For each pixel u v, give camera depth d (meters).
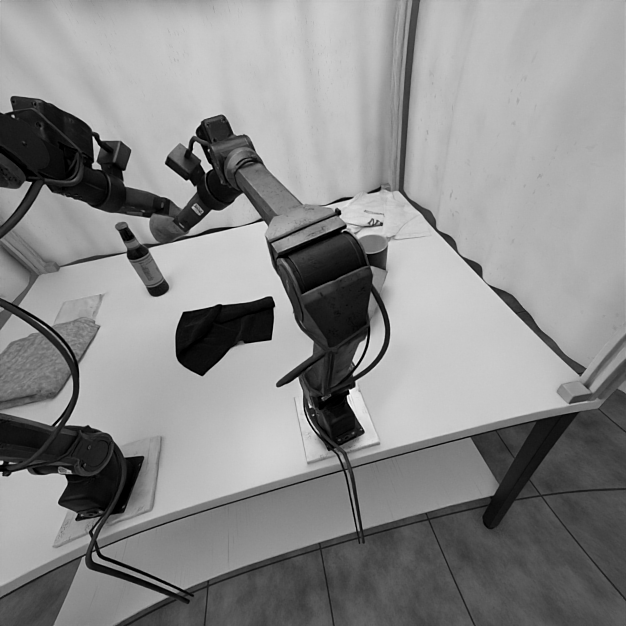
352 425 0.620
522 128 0.714
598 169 0.600
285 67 1.045
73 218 1.212
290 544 1.083
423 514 1.287
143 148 1.098
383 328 0.847
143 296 1.090
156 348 0.918
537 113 0.667
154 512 0.629
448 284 0.921
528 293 0.801
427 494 1.121
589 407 0.671
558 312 0.719
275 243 0.351
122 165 0.619
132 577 0.681
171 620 1.216
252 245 1.208
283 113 1.118
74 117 0.553
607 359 0.599
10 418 0.474
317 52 1.040
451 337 0.797
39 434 0.504
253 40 0.990
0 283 1.145
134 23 0.942
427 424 0.662
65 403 0.836
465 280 0.922
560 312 0.715
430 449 1.216
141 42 0.961
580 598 1.139
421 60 0.991
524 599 1.134
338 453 0.637
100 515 0.627
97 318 1.046
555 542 1.208
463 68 0.834
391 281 0.964
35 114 0.522
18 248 1.194
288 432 0.693
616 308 0.608
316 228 0.359
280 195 0.406
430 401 0.694
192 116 1.070
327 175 1.265
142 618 1.237
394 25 1.041
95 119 1.044
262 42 0.998
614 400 1.496
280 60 1.036
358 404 0.699
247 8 0.955
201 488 0.644
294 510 1.145
